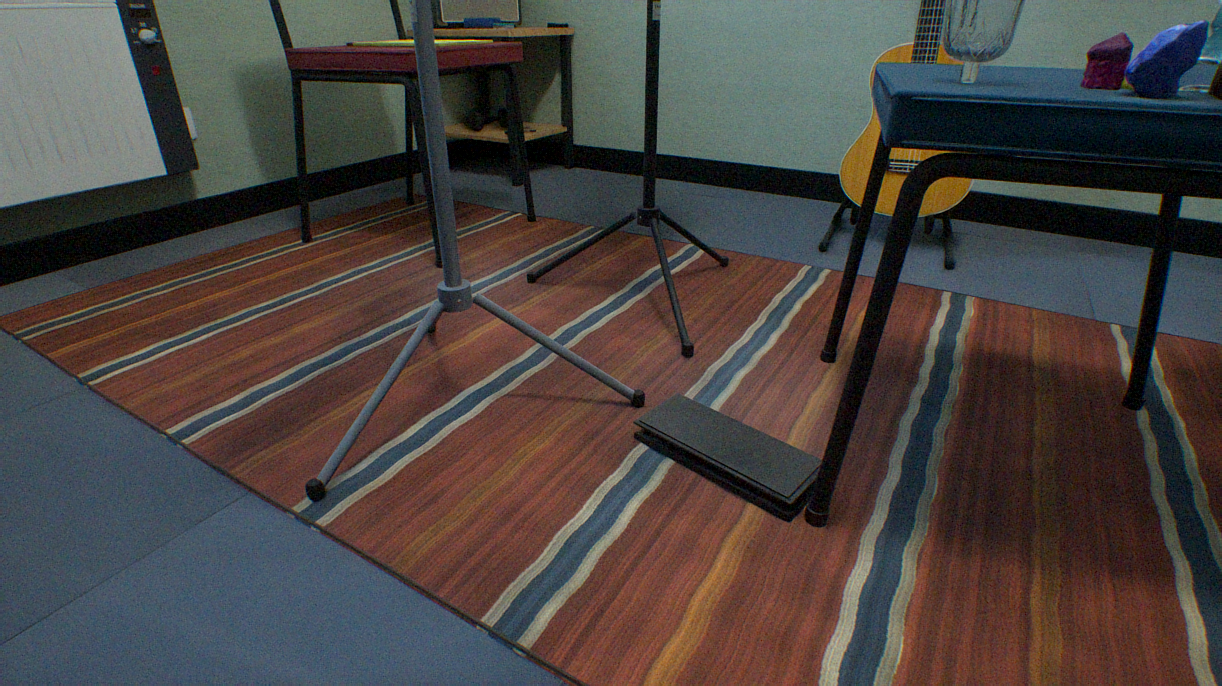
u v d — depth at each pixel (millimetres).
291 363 1099
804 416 950
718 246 1668
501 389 1020
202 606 645
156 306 1323
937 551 705
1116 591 649
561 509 771
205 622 628
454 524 747
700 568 686
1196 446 872
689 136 2254
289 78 1942
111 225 1610
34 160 1380
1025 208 1783
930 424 926
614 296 1358
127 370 1078
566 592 658
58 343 1169
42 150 1386
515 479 821
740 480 818
